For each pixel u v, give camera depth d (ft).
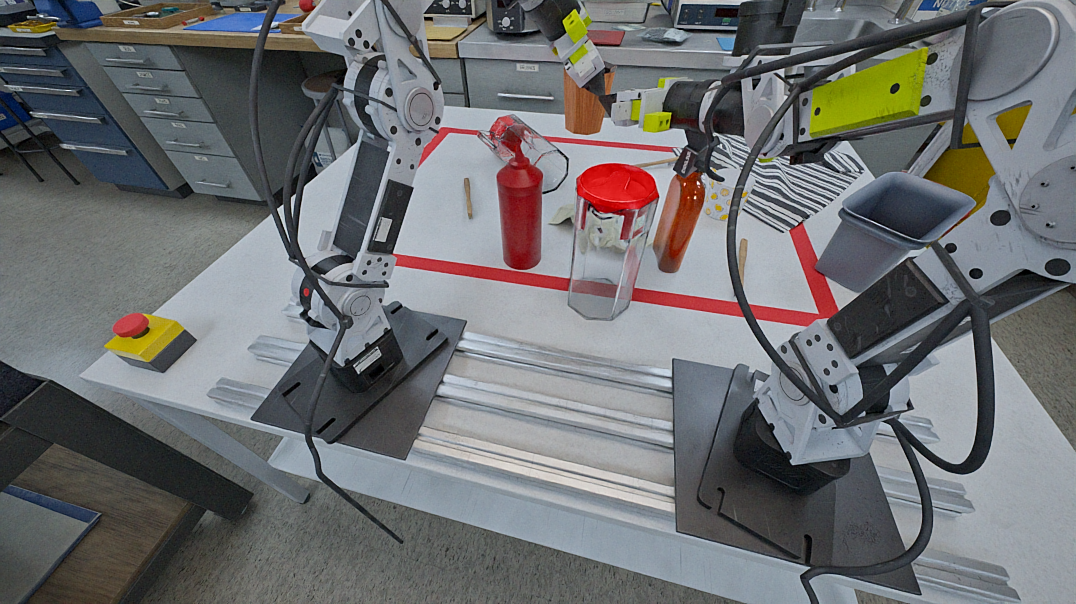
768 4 1.230
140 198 7.677
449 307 2.244
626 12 4.499
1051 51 0.589
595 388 1.857
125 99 6.461
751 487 1.396
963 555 1.366
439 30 4.447
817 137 1.052
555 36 1.694
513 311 2.211
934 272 0.800
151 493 3.145
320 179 3.304
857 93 0.911
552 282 2.367
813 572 1.213
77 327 5.358
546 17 1.590
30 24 5.581
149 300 5.691
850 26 4.519
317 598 3.219
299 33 4.564
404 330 1.939
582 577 3.275
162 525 2.981
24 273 6.179
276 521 3.625
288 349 1.960
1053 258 0.627
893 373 0.866
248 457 2.951
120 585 2.724
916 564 1.270
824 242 2.570
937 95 0.765
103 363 2.027
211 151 6.271
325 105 1.252
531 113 4.182
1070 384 4.407
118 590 2.704
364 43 1.086
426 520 3.601
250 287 2.400
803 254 2.490
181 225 6.999
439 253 2.584
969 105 0.699
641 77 4.052
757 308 2.183
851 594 2.575
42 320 5.465
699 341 2.035
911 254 2.467
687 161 1.705
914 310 0.831
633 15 4.507
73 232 6.927
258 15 5.354
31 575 2.739
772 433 1.317
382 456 1.657
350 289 1.409
